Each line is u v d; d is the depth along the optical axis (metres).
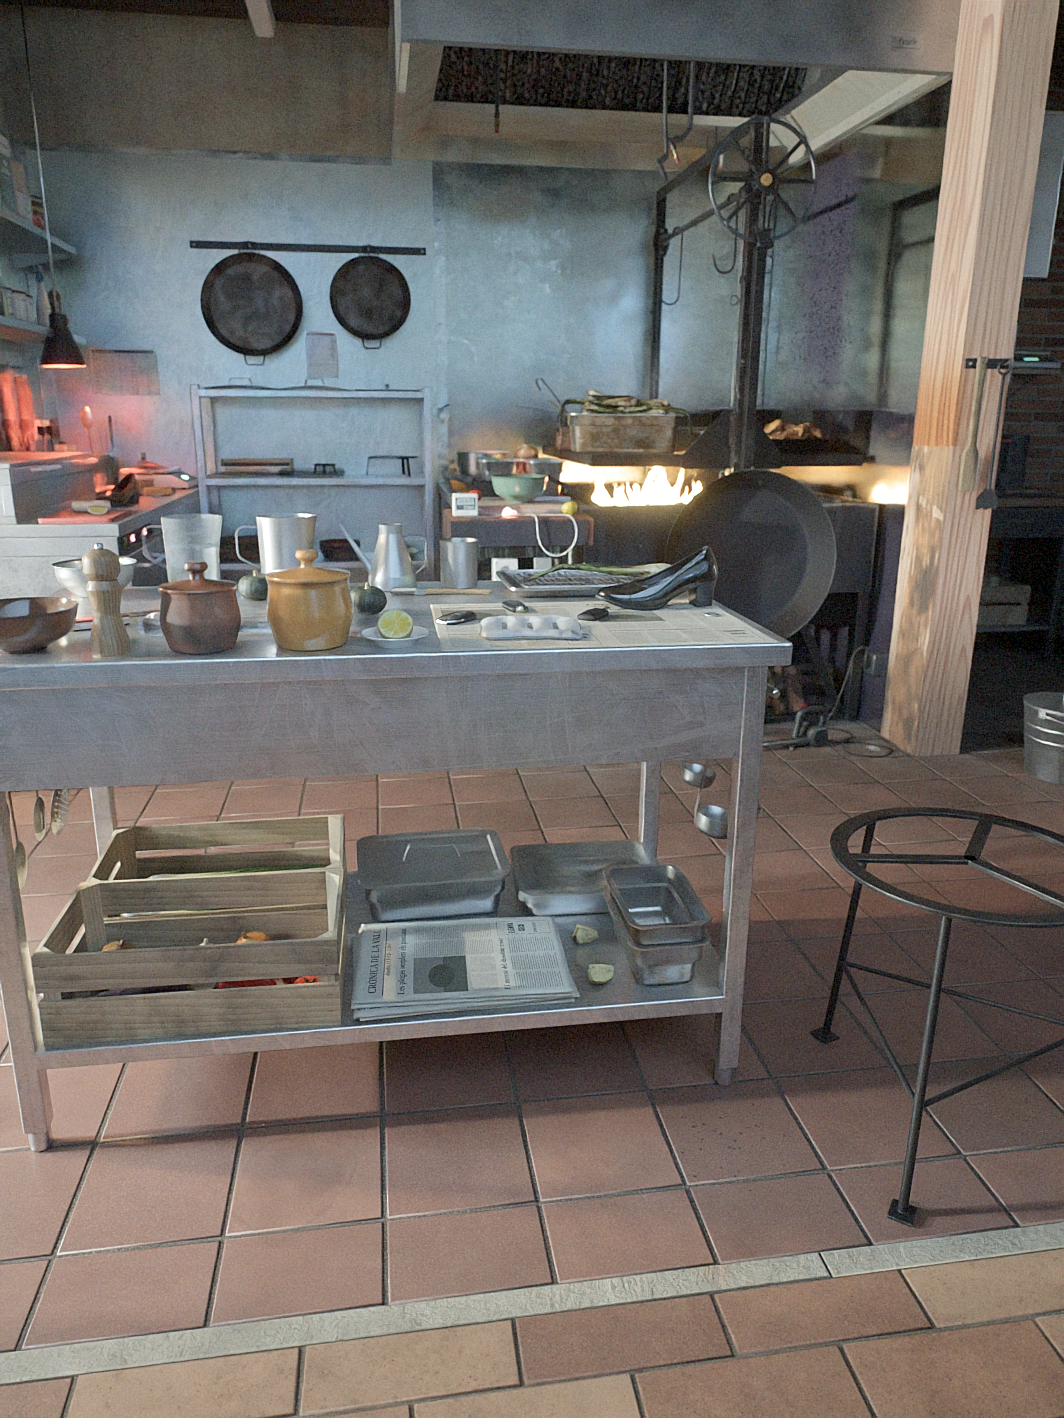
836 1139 1.779
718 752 1.722
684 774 2.241
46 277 4.508
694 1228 1.581
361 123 4.530
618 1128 1.802
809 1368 1.350
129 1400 1.300
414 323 4.797
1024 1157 1.738
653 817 2.400
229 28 4.352
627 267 4.873
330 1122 1.812
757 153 3.554
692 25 3.220
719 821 2.186
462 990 1.814
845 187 4.182
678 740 1.704
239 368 4.734
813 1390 1.320
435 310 4.793
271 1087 1.905
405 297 4.697
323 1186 1.662
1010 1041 2.062
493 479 3.610
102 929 1.938
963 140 3.339
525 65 4.240
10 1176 1.679
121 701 1.543
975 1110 1.856
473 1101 1.871
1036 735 3.519
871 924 2.534
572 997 1.835
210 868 2.277
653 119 4.426
